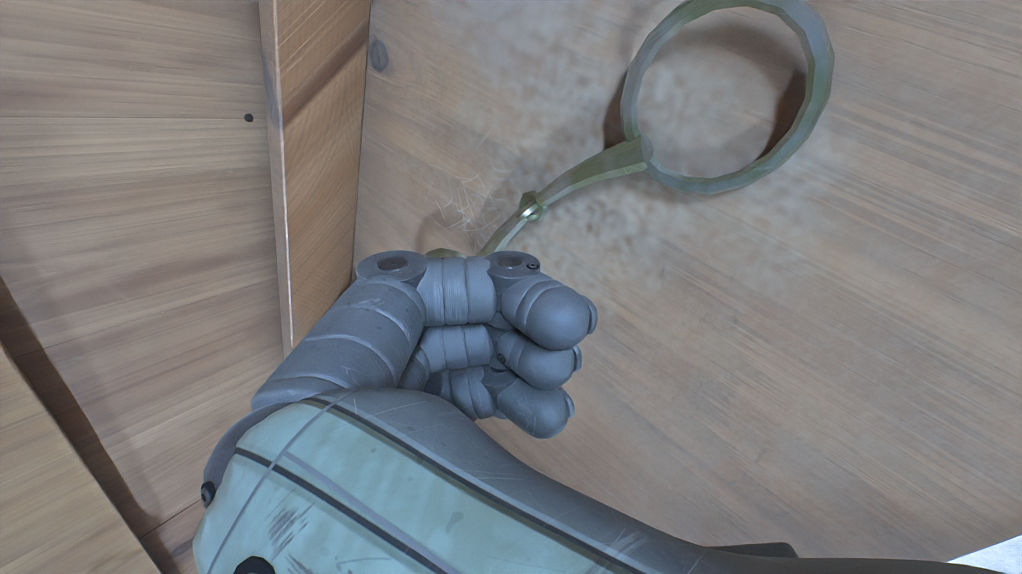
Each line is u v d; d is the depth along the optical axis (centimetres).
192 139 22.5
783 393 18.2
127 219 22.2
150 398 29.6
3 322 20.4
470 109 22.3
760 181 15.8
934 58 12.1
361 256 34.0
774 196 15.7
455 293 10.2
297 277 30.8
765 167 14.8
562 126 19.6
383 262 10.3
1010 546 86.2
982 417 14.5
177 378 30.5
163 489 35.9
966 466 15.3
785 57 14.0
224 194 25.6
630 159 16.8
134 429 30.0
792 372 17.7
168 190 23.0
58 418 25.2
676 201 17.8
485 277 10.4
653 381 21.9
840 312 15.8
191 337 29.5
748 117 15.2
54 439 23.9
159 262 24.8
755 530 21.7
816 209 15.1
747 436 20.0
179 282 26.5
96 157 19.7
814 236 15.4
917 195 13.4
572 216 21.1
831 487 18.5
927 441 15.8
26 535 25.9
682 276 18.9
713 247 17.7
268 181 27.5
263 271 31.3
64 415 25.4
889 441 16.5
